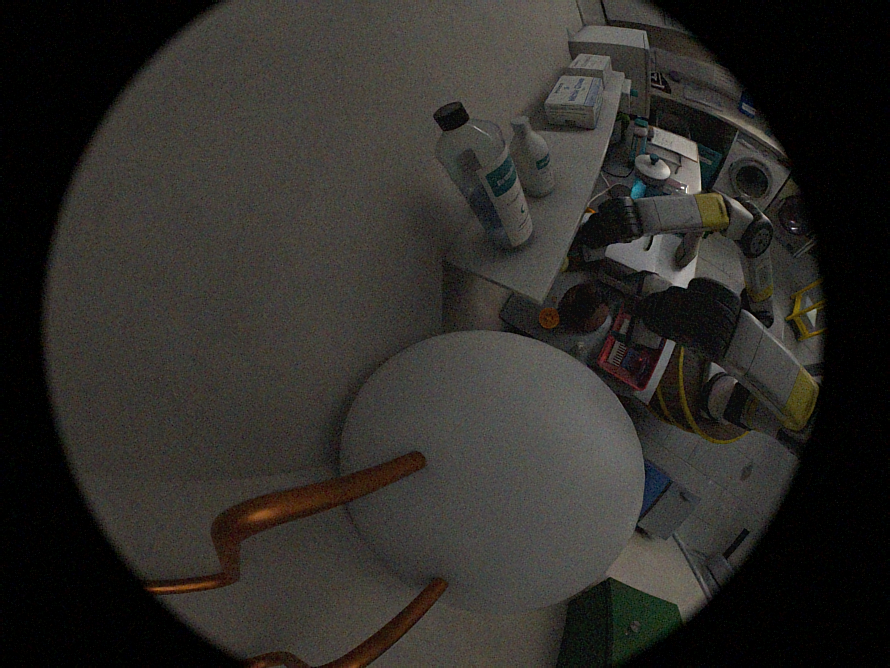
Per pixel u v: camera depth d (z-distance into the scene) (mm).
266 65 81
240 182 146
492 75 254
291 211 205
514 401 205
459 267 418
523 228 303
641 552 404
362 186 251
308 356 317
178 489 157
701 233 348
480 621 181
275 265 222
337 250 275
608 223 284
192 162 96
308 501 99
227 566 61
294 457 381
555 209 333
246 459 285
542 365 218
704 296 115
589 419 174
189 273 145
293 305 264
